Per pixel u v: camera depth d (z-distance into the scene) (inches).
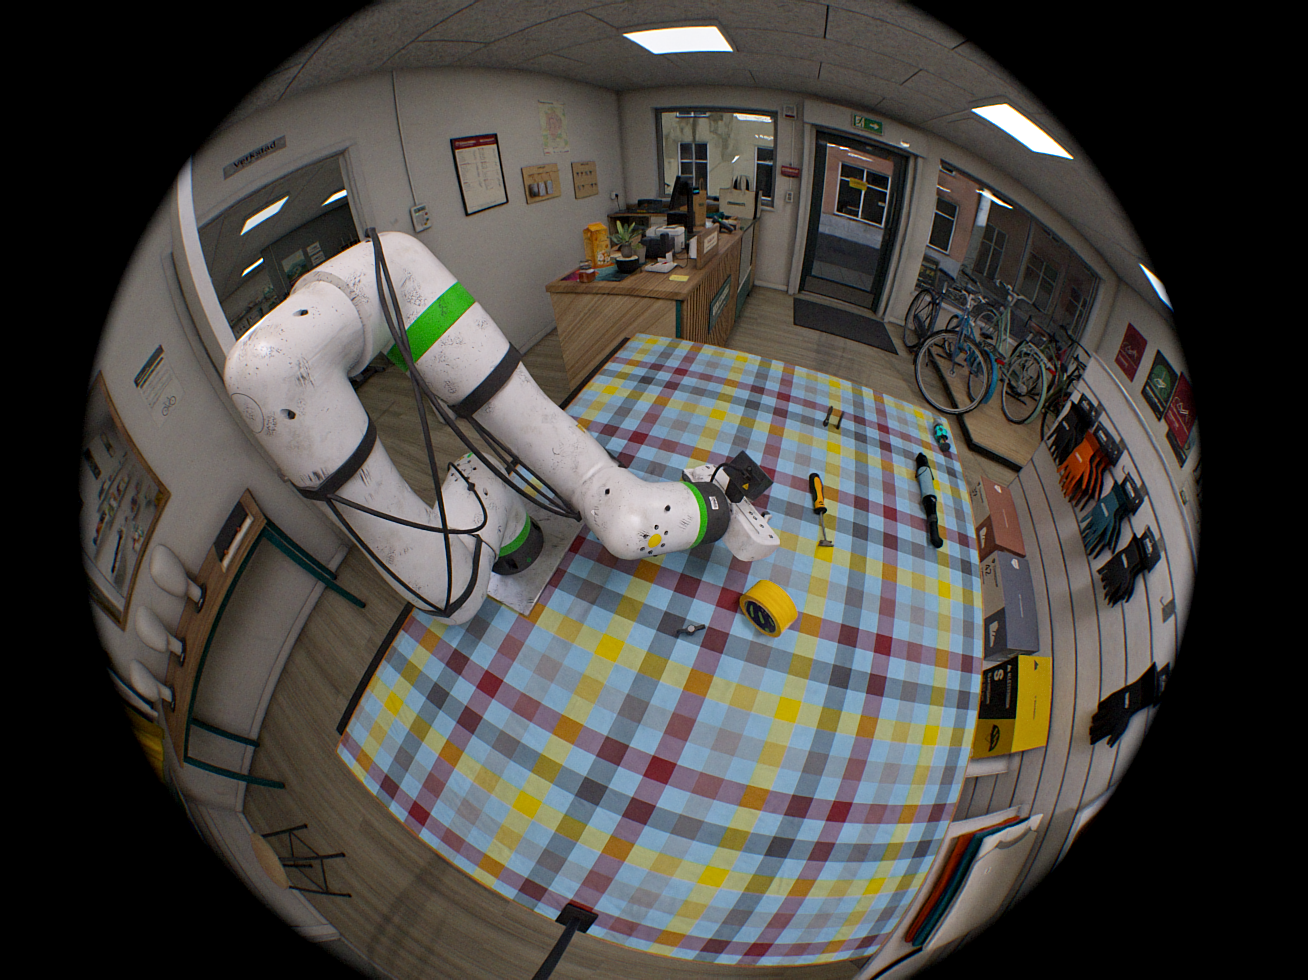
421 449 83.73
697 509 18.85
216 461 28.63
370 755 17.29
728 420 38.61
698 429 37.88
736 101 74.30
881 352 105.75
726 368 45.31
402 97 25.62
